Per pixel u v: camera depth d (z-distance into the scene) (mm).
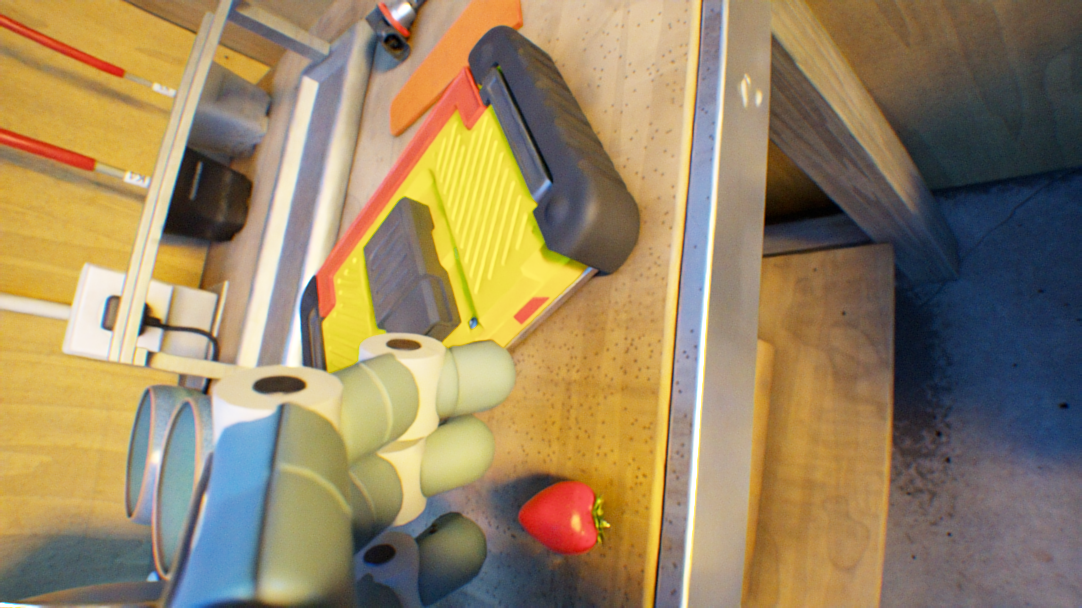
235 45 760
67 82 633
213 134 629
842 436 737
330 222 426
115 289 543
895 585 825
